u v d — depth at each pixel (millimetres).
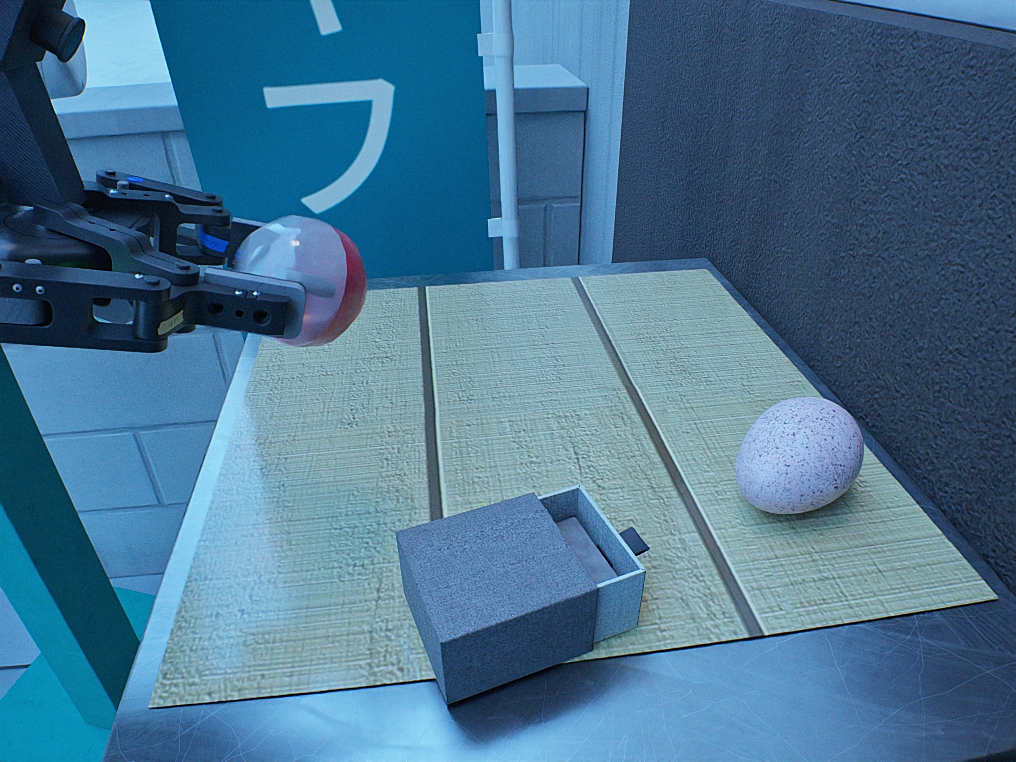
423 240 919
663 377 499
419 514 385
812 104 485
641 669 303
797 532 369
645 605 331
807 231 508
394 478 410
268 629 321
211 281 257
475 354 528
